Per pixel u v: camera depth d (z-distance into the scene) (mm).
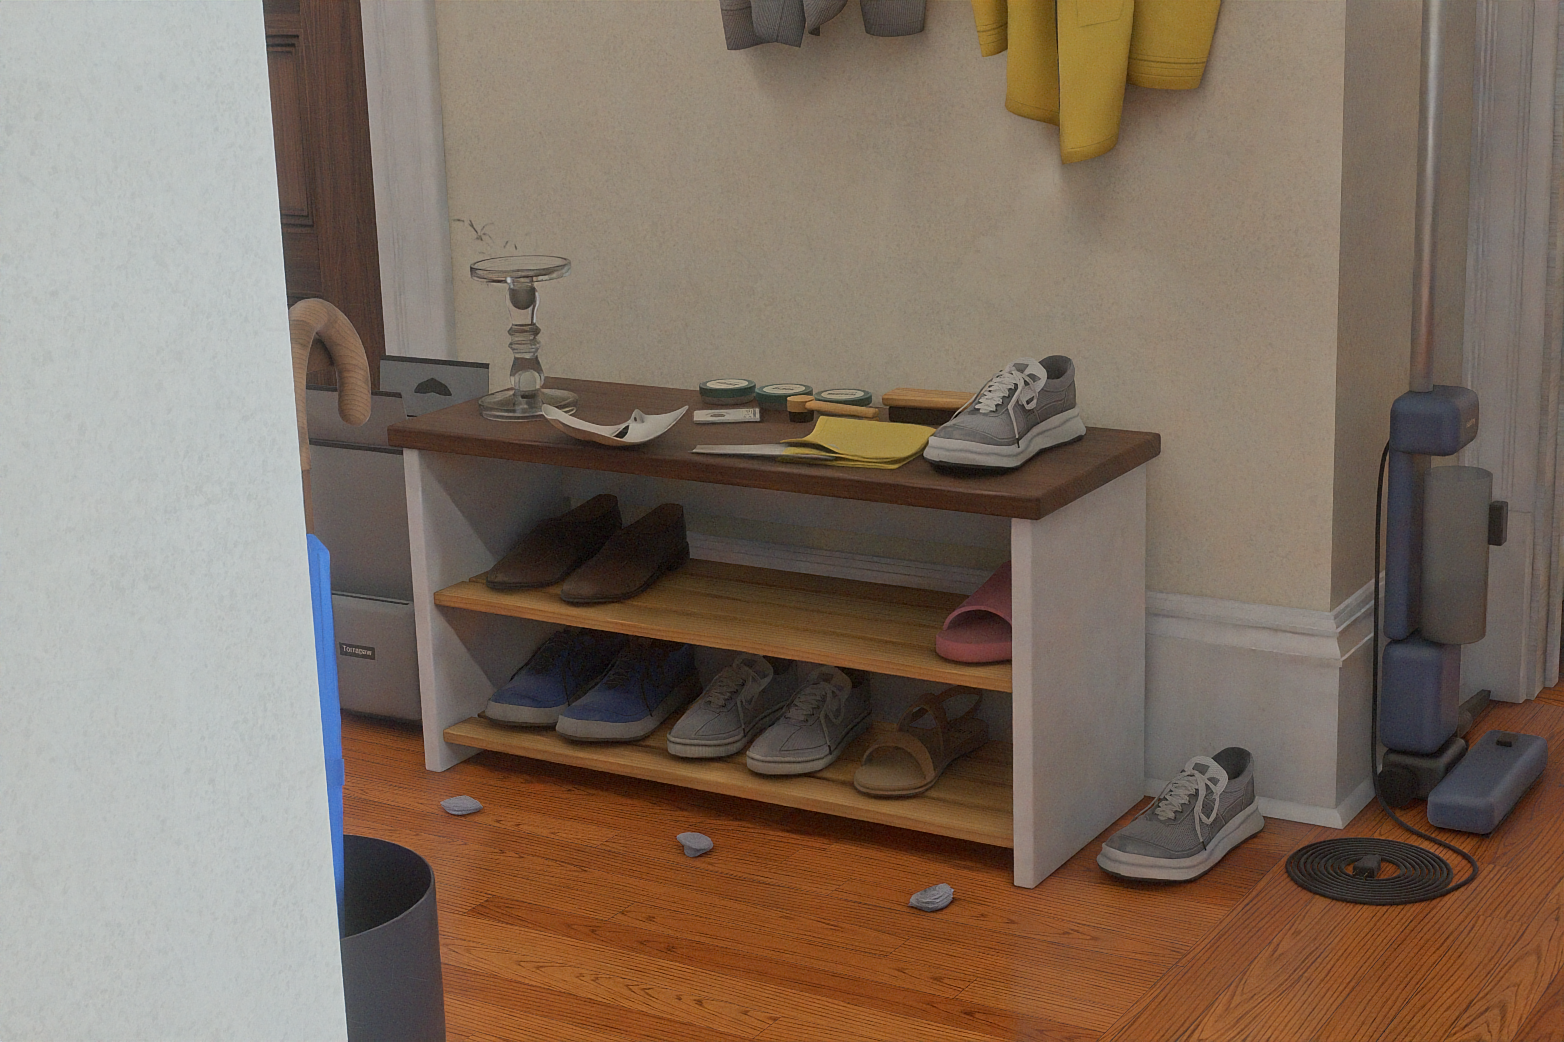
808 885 2844
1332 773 2959
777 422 3075
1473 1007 2493
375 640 3339
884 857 2917
